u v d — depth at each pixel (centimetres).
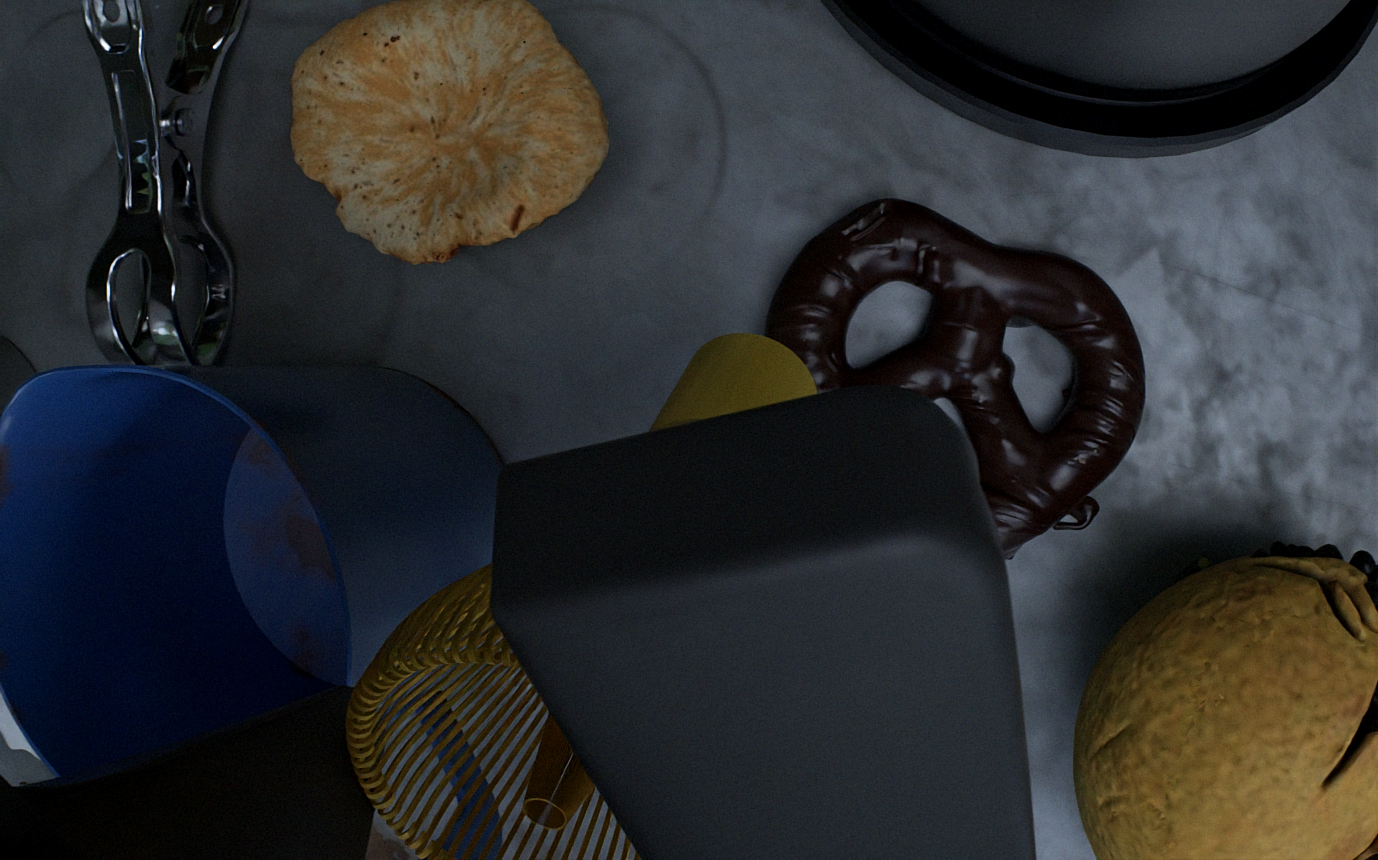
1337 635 21.7
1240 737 21.7
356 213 27.5
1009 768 5.6
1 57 35.1
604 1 31.4
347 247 33.3
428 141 26.7
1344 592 22.1
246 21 33.3
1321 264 28.7
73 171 34.8
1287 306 29.0
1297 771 21.0
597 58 31.6
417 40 26.4
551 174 25.9
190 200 32.9
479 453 31.5
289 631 34.4
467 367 33.0
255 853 13.9
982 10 24.3
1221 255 29.2
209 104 32.3
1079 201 29.8
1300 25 22.1
